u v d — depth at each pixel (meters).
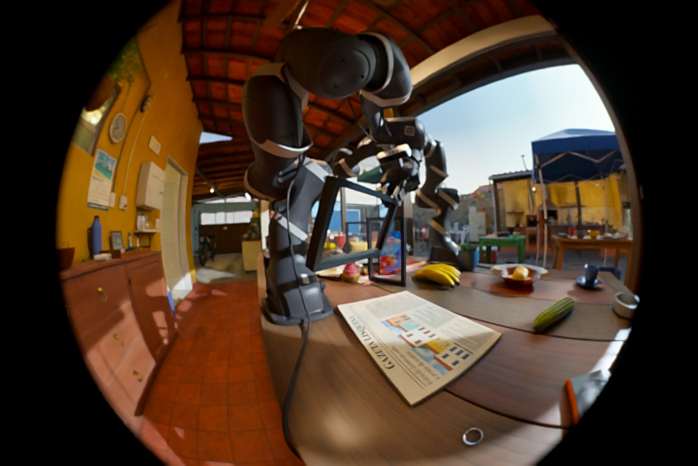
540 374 0.062
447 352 0.177
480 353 0.152
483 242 1.843
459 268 0.634
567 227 2.187
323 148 3.244
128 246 0.573
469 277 0.503
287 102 0.196
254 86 0.153
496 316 0.235
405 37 0.820
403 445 0.062
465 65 0.766
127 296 0.336
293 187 0.395
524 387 0.063
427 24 0.575
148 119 0.562
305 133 0.327
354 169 0.856
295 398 0.126
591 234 0.534
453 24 0.471
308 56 0.115
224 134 2.585
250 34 0.711
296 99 0.208
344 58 0.121
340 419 0.101
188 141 1.758
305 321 0.311
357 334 0.259
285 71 0.155
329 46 0.106
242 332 1.253
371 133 0.482
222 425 0.286
